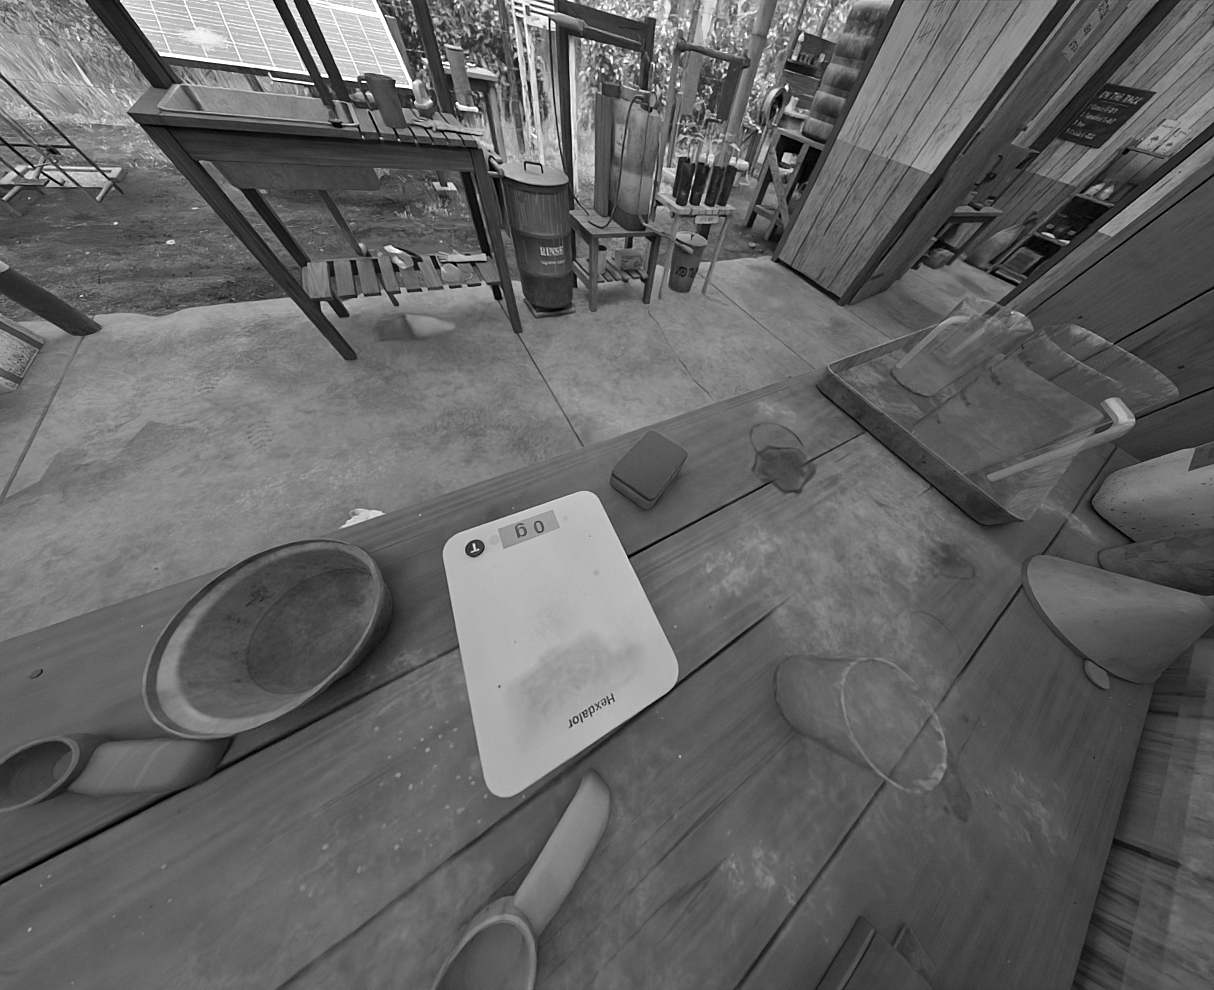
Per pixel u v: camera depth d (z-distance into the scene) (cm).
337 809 18.1
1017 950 18.9
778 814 20.8
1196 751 25.5
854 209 238.2
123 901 15.3
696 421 41.7
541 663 22.2
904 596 31.6
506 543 26.6
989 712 26.5
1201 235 44.4
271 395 129.0
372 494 111.7
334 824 17.8
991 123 176.5
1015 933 19.3
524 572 25.5
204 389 125.6
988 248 402.6
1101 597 30.4
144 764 16.7
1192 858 20.9
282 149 92.5
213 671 18.6
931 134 191.2
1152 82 294.5
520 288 207.0
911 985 15.1
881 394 52.0
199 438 113.6
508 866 17.8
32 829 16.0
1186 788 24.0
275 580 21.9
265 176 96.8
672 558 30.1
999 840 21.8
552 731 20.2
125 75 287.2
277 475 110.3
